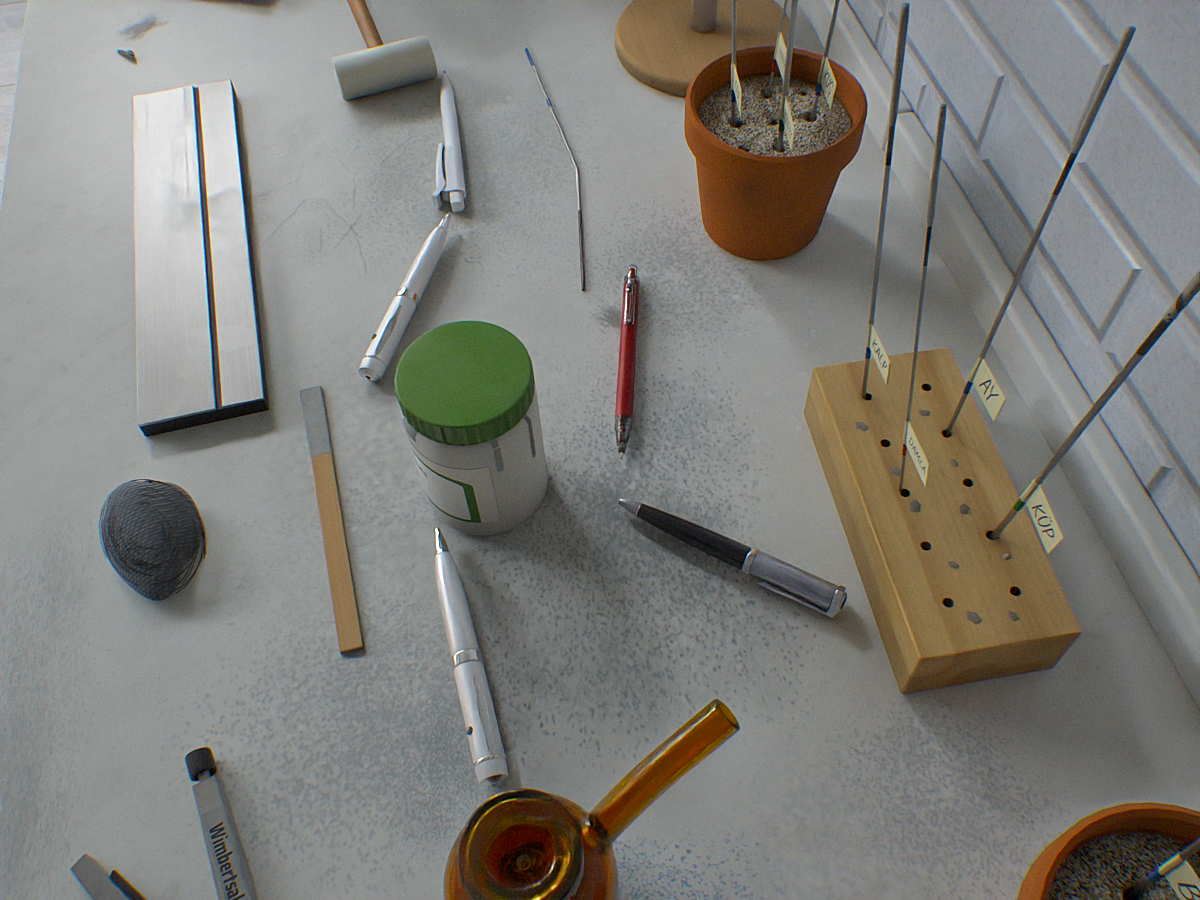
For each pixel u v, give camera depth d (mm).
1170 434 500
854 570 542
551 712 505
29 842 479
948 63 637
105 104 774
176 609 542
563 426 599
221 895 454
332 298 660
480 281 664
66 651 531
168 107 751
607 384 615
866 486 521
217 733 505
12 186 727
